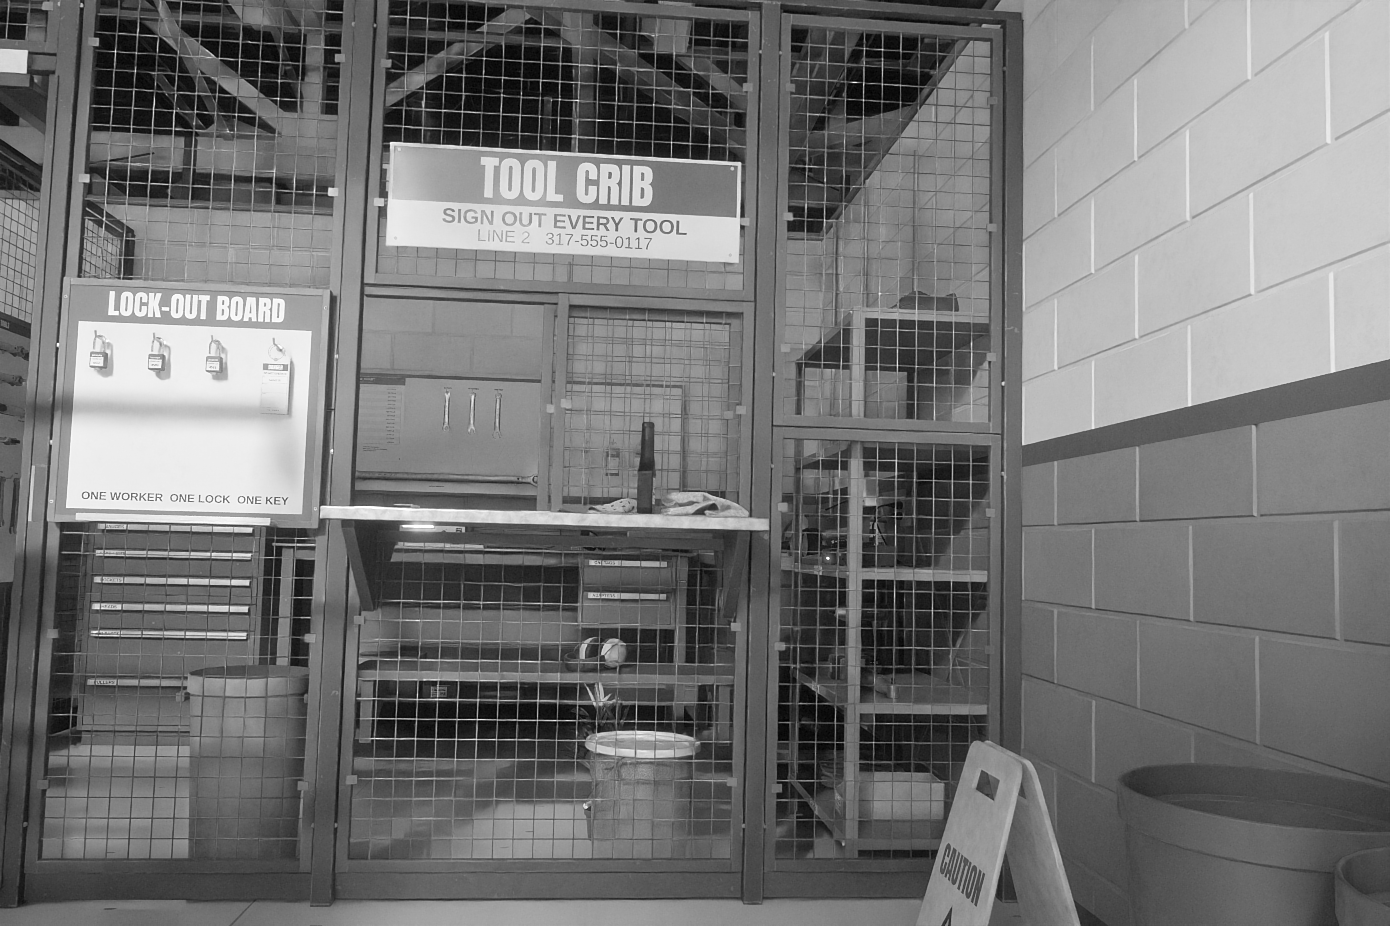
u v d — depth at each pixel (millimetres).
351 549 2508
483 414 5409
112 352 2656
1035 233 2854
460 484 5374
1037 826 1615
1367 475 1588
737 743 2768
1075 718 2519
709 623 5376
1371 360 1588
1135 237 2307
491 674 2754
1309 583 1709
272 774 2789
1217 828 1249
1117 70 2413
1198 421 2041
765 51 2893
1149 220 2249
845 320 3077
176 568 4617
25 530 2624
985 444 2886
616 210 2819
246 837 2750
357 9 2798
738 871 2745
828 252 5473
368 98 2784
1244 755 1865
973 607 3193
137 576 4600
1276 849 1210
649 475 2503
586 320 5516
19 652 2609
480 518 2439
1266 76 1864
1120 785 1417
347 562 2701
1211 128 2029
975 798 1703
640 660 5420
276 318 2699
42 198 2684
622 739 2986
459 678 2746
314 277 5407
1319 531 1690
